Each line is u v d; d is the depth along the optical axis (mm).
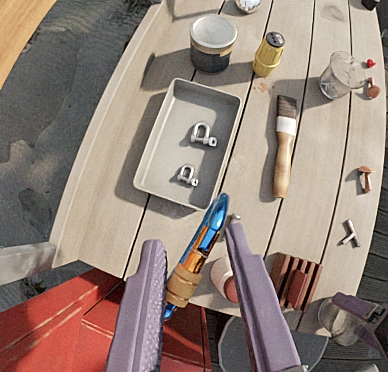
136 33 378
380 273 1192
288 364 60
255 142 439
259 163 434
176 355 413
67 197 339
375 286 1182
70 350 350
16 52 137
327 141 439
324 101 452
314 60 466
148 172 431
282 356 63
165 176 429
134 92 438
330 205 421
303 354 912
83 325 404
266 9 488
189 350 447
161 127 439
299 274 339
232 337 937
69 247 366
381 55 473
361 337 304
